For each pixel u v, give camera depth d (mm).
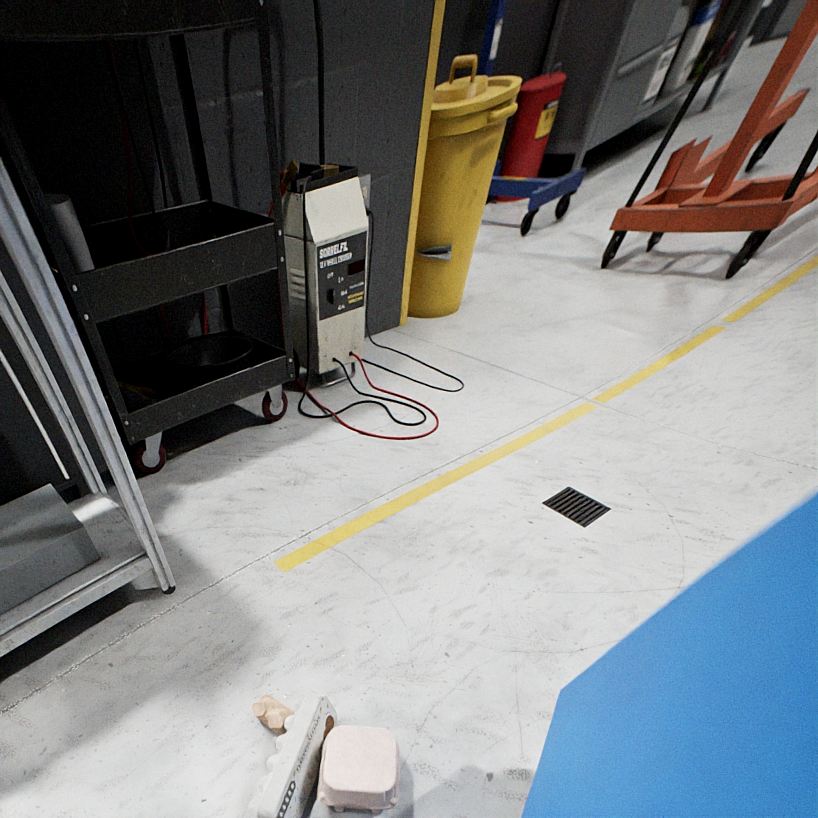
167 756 969
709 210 2196
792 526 291
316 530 1338
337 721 990
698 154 2427
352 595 1185
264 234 1252
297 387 1913
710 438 1528
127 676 1090
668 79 3620
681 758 323
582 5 3137
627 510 1337
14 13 881
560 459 1505
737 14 2032
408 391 1837
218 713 1018
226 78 1400
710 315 2051
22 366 1082
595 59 3156
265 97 1108
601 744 498
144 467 1541
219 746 975
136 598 1233
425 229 2046
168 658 1111
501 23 2875
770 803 228
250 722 1001
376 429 1662
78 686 1085
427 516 1351
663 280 2331
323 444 1617
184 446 1681
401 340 2165
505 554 1245
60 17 907
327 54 1517
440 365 1975
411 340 2159
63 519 1038
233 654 1104
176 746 981
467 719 974
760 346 1842
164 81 1332
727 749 274
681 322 2050
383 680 1039
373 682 1038
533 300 2366
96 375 1489
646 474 1437
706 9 3450
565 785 579
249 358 1549
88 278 1088
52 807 921
